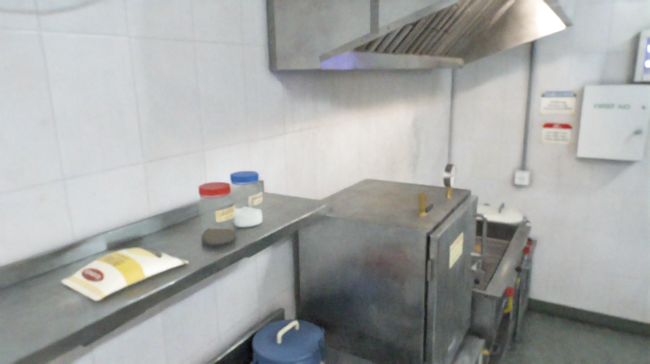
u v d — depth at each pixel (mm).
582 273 3210
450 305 1603
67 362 999
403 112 2595
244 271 1499
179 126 1200
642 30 2648
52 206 935
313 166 1806
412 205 1660
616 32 2811
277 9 1434
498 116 3275
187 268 929
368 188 1916
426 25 1890
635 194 2943
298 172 1717
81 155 977
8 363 630
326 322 1666
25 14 854
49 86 905
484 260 2286
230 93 1354
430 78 2947
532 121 3166
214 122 1309
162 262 908
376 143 2313
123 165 1068
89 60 970
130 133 1075
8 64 838
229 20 1318
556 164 3146
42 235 923
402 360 1529
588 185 3072
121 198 1072
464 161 3472
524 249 2636
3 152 846
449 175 1691
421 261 1413
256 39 1430
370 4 1271
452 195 1782
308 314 1704
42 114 899
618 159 2822
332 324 1654
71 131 953
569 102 3022
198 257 984
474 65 3285
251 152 1466
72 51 937
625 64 2823
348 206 1664
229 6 1312
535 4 2565
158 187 1162
